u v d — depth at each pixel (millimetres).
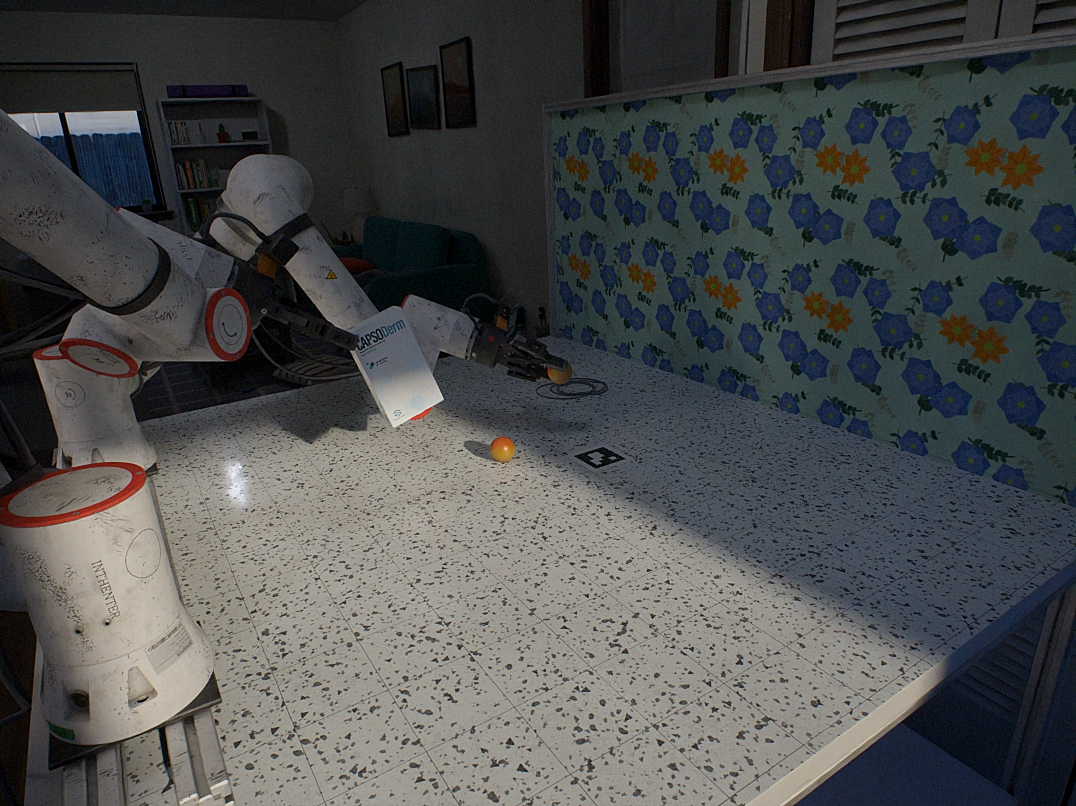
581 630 777
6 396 4209
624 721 649
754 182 1316
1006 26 1045
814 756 603
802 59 1336
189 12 5327
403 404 985
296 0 5162
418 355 981
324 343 5054
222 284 821
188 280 684
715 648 737
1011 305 983
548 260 1946
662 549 925
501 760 614
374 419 1445
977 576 831
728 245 1405
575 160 1770
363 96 5821
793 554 897
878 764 1165
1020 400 1001
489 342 1223
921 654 711
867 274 1162
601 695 682
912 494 1030
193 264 803
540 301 4088
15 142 488
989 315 1011
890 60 1035
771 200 1292
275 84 5913
